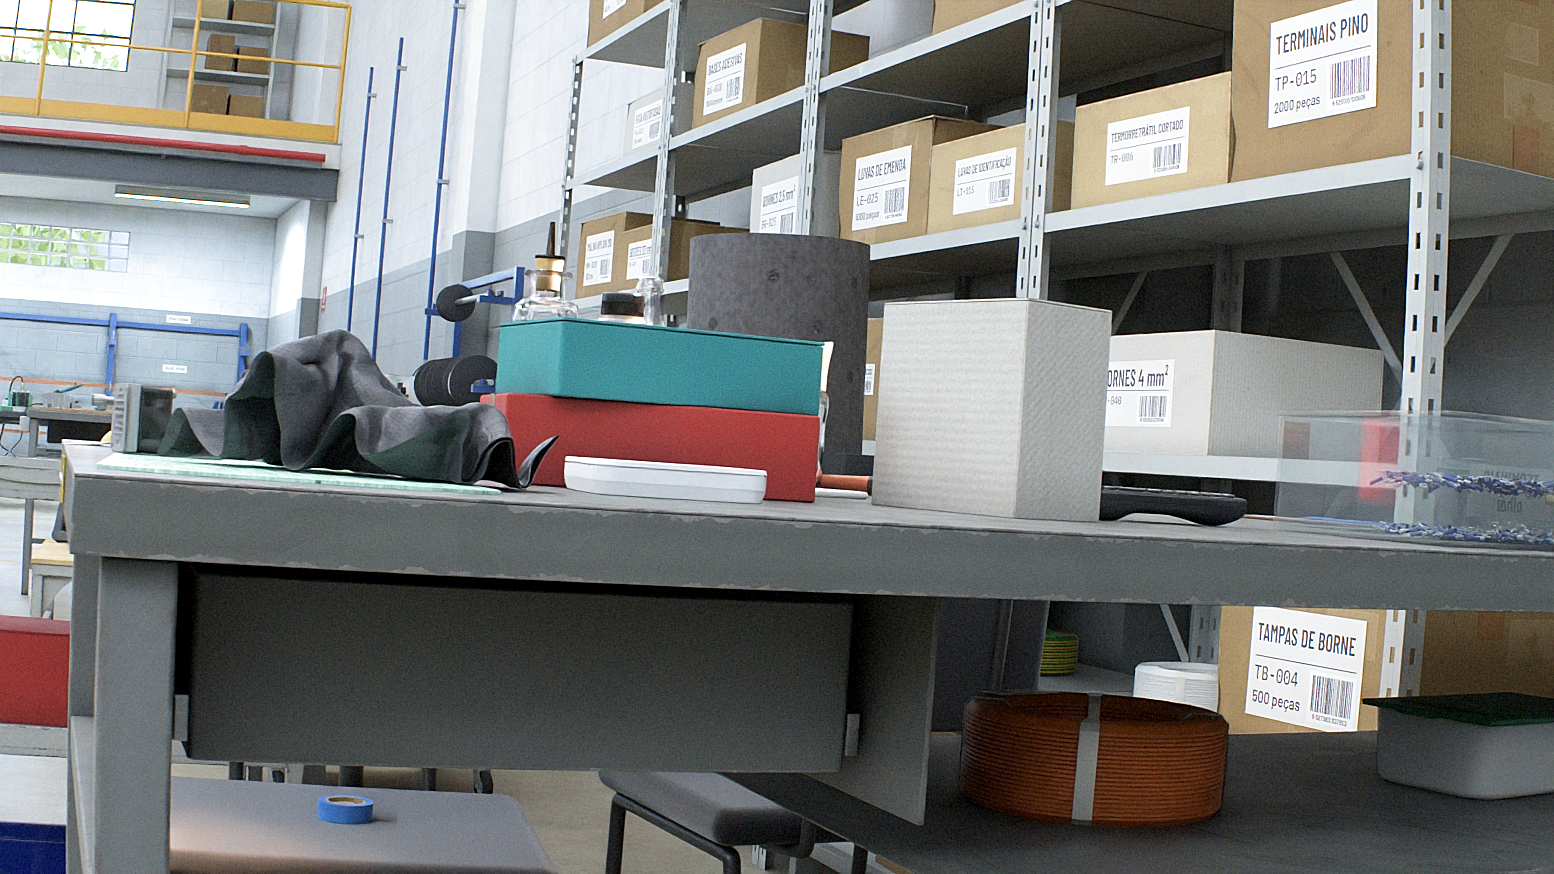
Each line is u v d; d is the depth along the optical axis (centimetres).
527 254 854.0
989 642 225.1
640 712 104.5
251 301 1790.5
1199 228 305.3
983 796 126.0
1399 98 226.2
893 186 372.4
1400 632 217.4
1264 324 342.4
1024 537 93.7
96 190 1631.6
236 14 1737.3
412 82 1165.2
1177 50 341.3
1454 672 227.9
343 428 96.8
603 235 556.9
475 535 83.3
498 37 914.3
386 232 1206.9
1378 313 311.6
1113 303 364.4
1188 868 109.0
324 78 1469.3
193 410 98.5
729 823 215.8
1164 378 277.0
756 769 107.1
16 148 1336.5
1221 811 129.1
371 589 98.7
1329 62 240.2
